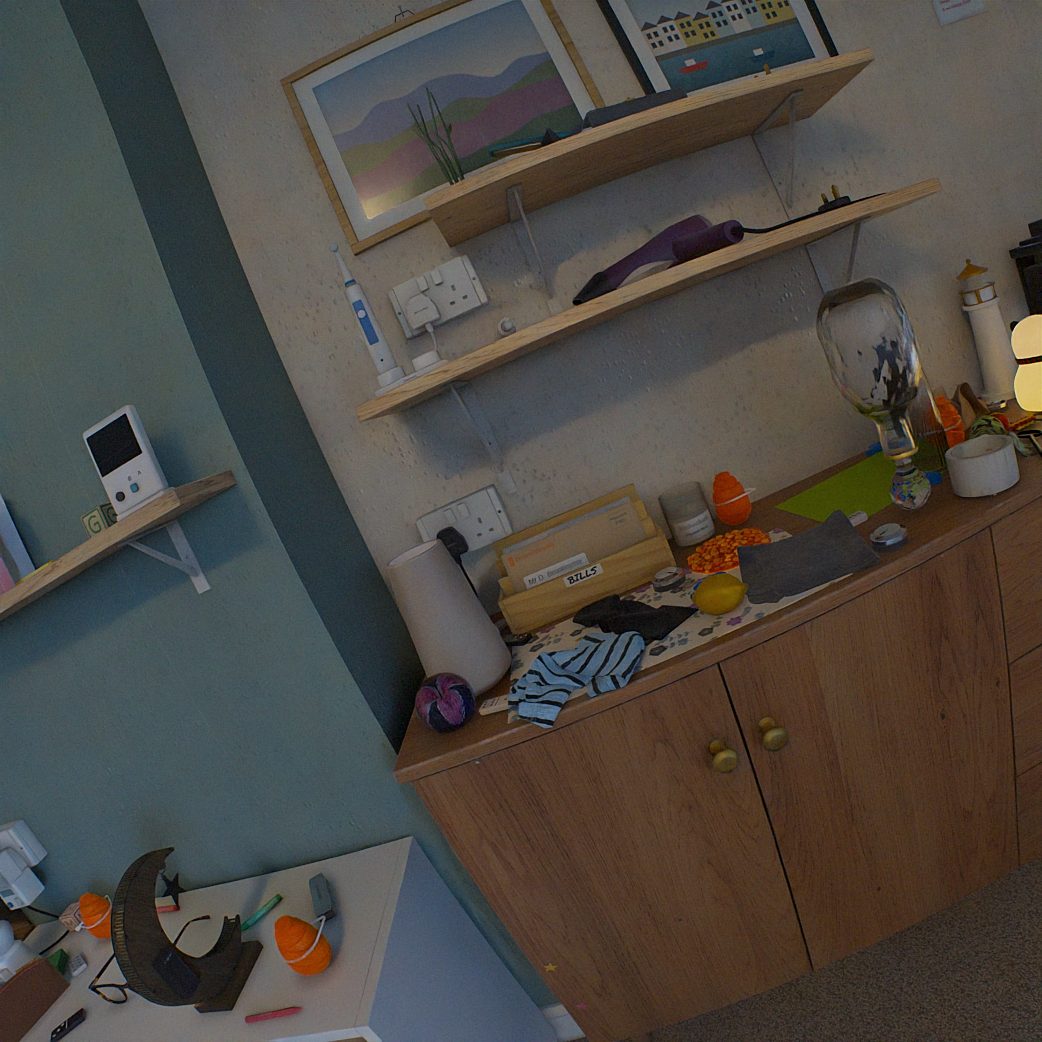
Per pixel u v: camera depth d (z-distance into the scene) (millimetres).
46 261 697
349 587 949
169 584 801
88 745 864
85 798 889
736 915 773
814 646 679
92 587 802
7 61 633
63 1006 701
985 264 981
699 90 917
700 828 734
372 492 1078
